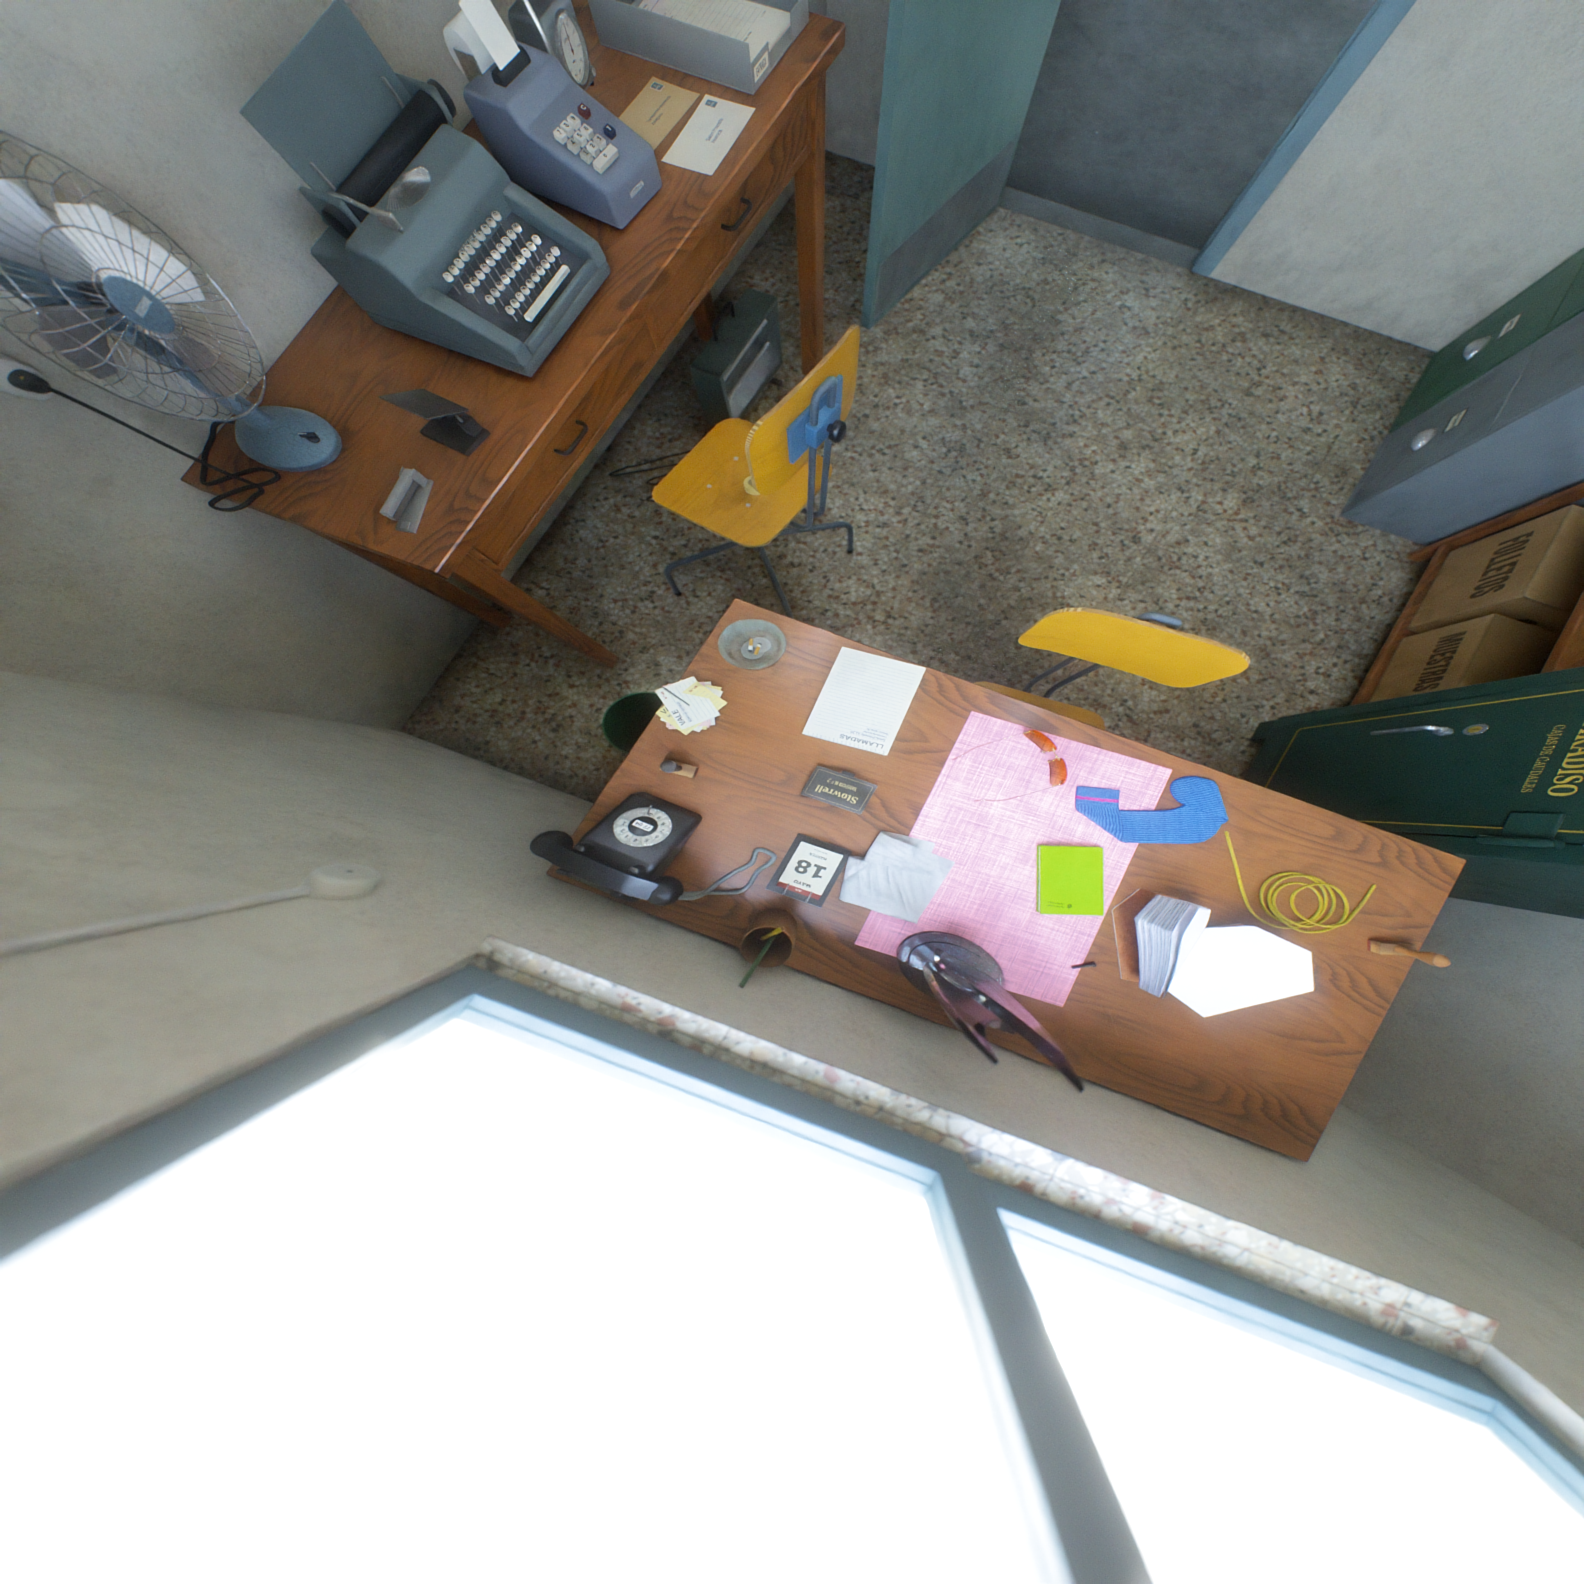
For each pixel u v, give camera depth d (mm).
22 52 541
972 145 1357
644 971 565
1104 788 740
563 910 649
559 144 769
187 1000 311
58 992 285
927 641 1533
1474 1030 1035
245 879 461
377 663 1314
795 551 1556
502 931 538
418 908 522
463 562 864
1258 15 1732
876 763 746
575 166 778
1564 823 773
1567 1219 817
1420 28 1101
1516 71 1110
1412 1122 1038
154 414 760
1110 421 1598
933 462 1584
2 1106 222
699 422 1593
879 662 751
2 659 765
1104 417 1599
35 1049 251
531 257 779
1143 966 684
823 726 742
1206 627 1540
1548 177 1228
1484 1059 999
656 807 703
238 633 1010
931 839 735
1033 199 1667
